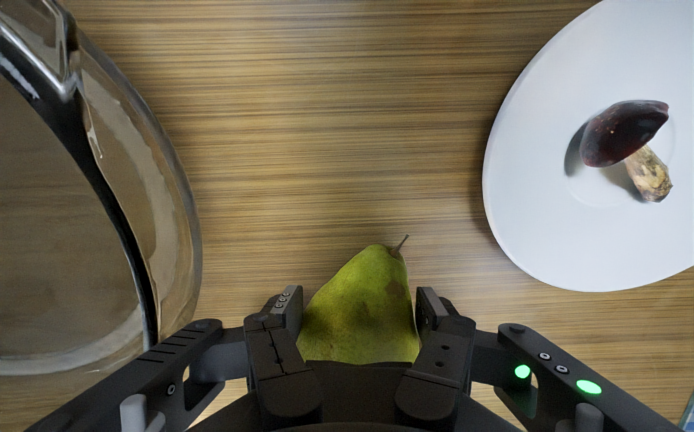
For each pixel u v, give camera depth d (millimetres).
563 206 180
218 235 185
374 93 162
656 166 153
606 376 237
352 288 158
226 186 175
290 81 158
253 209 181
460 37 154
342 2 147
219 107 161
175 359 94
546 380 92
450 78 160
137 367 90
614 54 151
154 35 149
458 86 162
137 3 144
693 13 143
